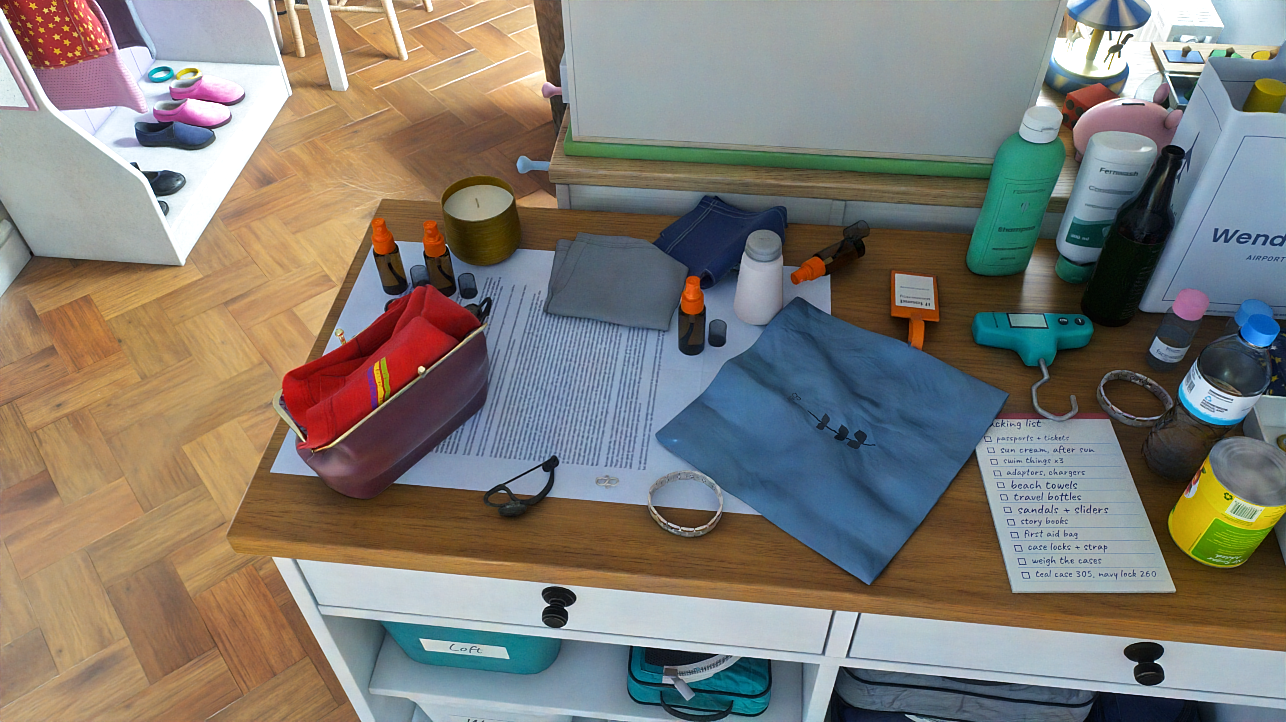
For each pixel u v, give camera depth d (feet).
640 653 4.109
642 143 4.215
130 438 6.583
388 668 4.361
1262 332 2.787
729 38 3.816
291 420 3.098
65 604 5.760
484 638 4.028
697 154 4.208
